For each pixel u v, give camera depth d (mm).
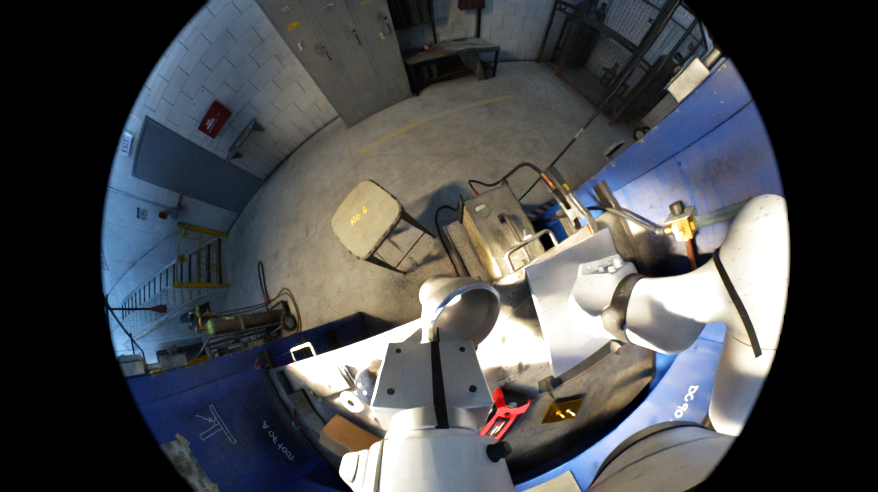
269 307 1343
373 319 1237
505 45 1265
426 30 916
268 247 1441
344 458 58
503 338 309
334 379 315
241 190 1371
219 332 484
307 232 1393
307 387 321
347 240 684
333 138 1541
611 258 281
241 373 233
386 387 99
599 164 1248
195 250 1058
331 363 326
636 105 946
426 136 1410
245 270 1460
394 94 1392
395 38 751
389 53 886
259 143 1106
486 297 244
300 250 1377
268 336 1108
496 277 693
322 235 1369
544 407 273
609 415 232
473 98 1453
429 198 1320
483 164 1326
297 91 935
